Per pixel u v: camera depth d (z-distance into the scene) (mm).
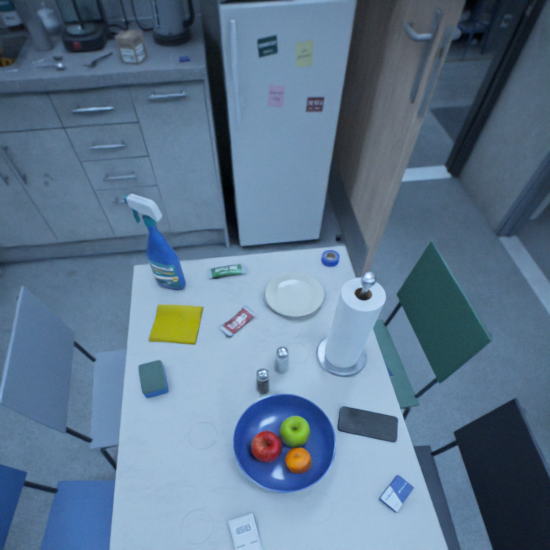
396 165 1421
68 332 1095
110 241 2111
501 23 3390
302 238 2136
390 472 762
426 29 1127
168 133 1575
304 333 947
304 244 2195
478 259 2109
